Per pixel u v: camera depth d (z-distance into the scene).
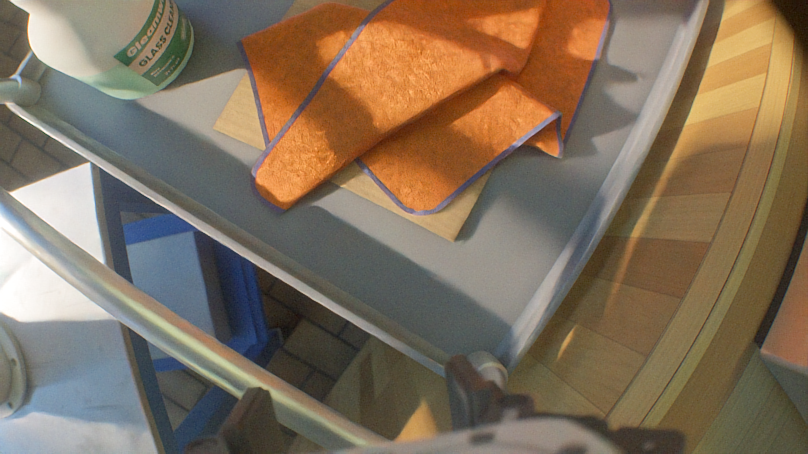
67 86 0.305
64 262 0.234
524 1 0.275
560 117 0.290
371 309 0.322
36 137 1.140
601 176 0.305
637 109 0.295
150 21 0.222
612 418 0.210
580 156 0.303
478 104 0.285
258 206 0.315
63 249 0.236
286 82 0.296
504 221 0.312
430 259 0.317
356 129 0.289
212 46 0.299
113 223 0.414
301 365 1.209
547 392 0.288
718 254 0.191
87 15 0.187
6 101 0.274
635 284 0.259
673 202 0.257
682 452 0.083
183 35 0.271
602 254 0.323
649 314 0.229
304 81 0.295
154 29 0.231
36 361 0.403
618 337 0.248
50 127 0.289
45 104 0.307
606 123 0.298
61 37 0.191
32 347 0.401
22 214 0.235
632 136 0.298
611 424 0.208
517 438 0.083
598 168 0.304
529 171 0.306
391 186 0.306
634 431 0.097
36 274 0.390
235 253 0.953
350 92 0.286
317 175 0.300
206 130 0.309
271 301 1.188
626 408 0.204
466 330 0.323
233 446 0.129
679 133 0.285
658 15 0.280
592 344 0.271
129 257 0.858
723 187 0.207
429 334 0.324
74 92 0.305
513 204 0.310
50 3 0.164
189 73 0.303
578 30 0.285
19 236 0.233
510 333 0.322
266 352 0.947
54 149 1.145
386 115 0.282
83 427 0.411
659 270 0.240
